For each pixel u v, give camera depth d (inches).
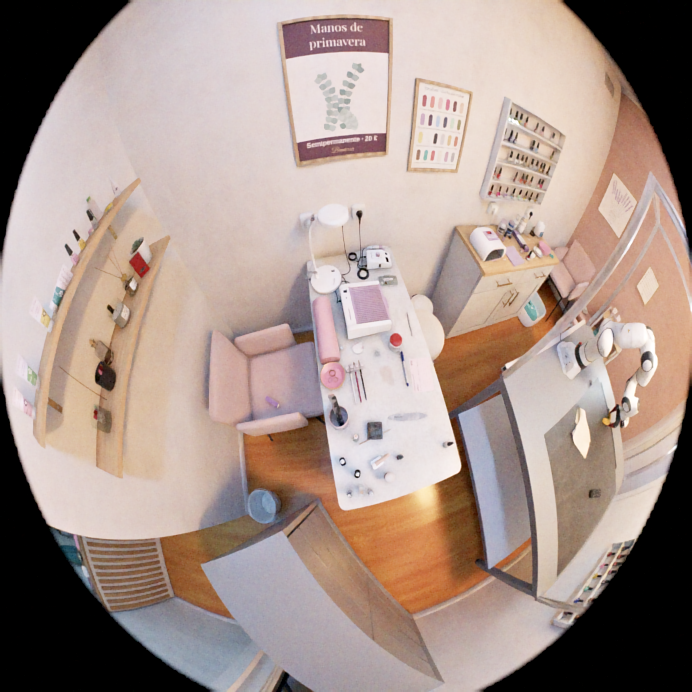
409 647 12.69
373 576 36.06
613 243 36.59
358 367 38.98
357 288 43.90
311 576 18.24
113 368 17.22
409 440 32.90
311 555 23.67
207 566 16.81
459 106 28.16
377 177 40.15
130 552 19.02
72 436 7.76
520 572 23.88
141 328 27.40
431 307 68.26
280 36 16.23
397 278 49.09
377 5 13.70
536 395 30.94
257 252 48.26
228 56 16.42
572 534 13.25
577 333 35.95
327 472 55.64
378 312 41.51
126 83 9.19
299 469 56.07
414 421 34.37
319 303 43.27
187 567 33.63
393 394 36.89
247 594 15.42
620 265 34.58
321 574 21.07
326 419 35.33
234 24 12.24
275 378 51.24
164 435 27.80
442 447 31.74
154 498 19.29
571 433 25.18
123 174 19.87
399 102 28.33
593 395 27.30
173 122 20.69
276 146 31.35
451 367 68.95
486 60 19.17
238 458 53.76
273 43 17.18
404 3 12.96
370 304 42.27
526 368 33.86
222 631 17.26
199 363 46.16
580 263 58.33
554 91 18.19
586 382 29.44
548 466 23.71
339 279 48.30
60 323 7.13
